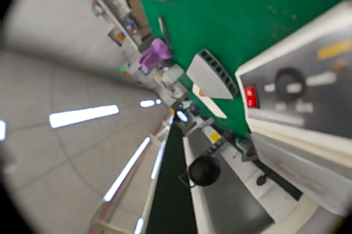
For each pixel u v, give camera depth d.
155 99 9.353
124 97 3.364
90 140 0.522
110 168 0.545
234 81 0.116
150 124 4.005
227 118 0.300
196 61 0.128
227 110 0.242
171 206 0.082
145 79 6.943
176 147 0.671
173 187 0.202
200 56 0.108
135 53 3.008
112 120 1.680
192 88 0.432
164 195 0.128
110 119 1.609
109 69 2.255
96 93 1.374
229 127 0.370
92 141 0.561
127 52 2.581
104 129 1.138
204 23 0.058
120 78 3.639
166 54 0.218
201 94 0.269
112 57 1.926
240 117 0.184
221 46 0.079
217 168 0.156
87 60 0.744
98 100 1.384
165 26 0.108
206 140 0.748
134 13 0.768
